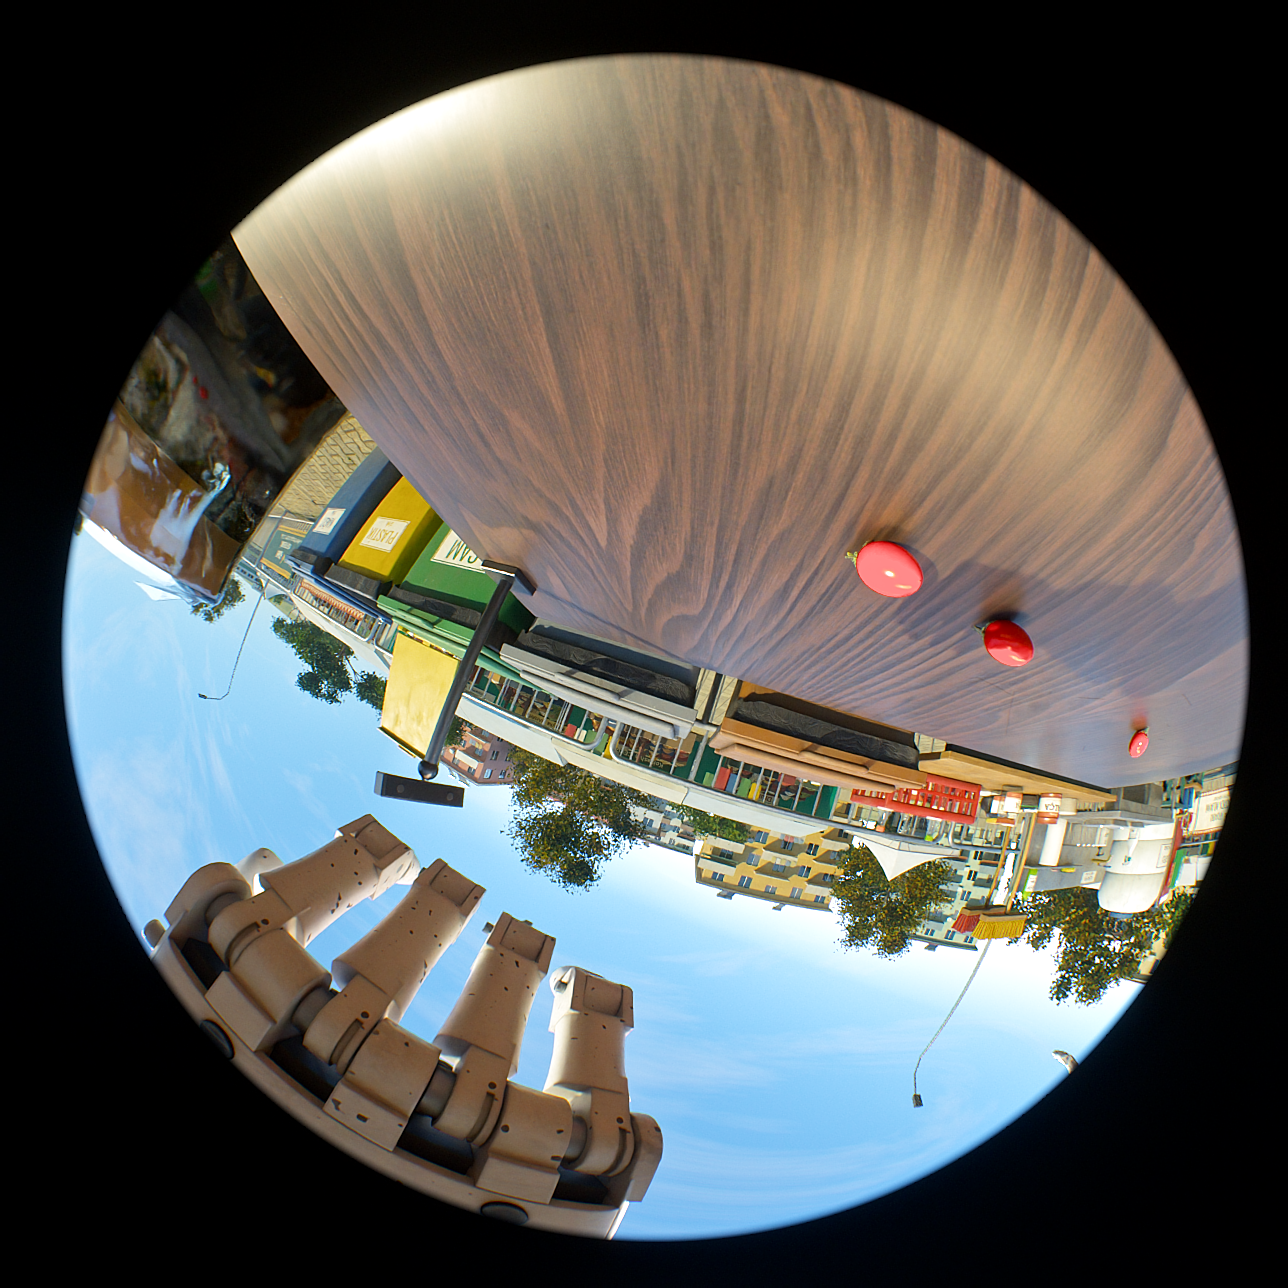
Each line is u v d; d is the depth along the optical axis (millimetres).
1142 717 115
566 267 78
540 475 218
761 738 680
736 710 722
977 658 220
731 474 168
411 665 1546
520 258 73
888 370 83
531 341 116
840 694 436
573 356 122
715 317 90
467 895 59
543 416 164
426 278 76
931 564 162
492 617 413
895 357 76
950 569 157
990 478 95
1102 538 69
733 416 133
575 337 112
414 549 1086
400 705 1547
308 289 54
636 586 345
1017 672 204
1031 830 855
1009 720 291
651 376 125
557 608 510
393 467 1290
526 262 75
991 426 76
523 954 53
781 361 99
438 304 93
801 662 381
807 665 383
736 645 404
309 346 100
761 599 283
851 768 604
